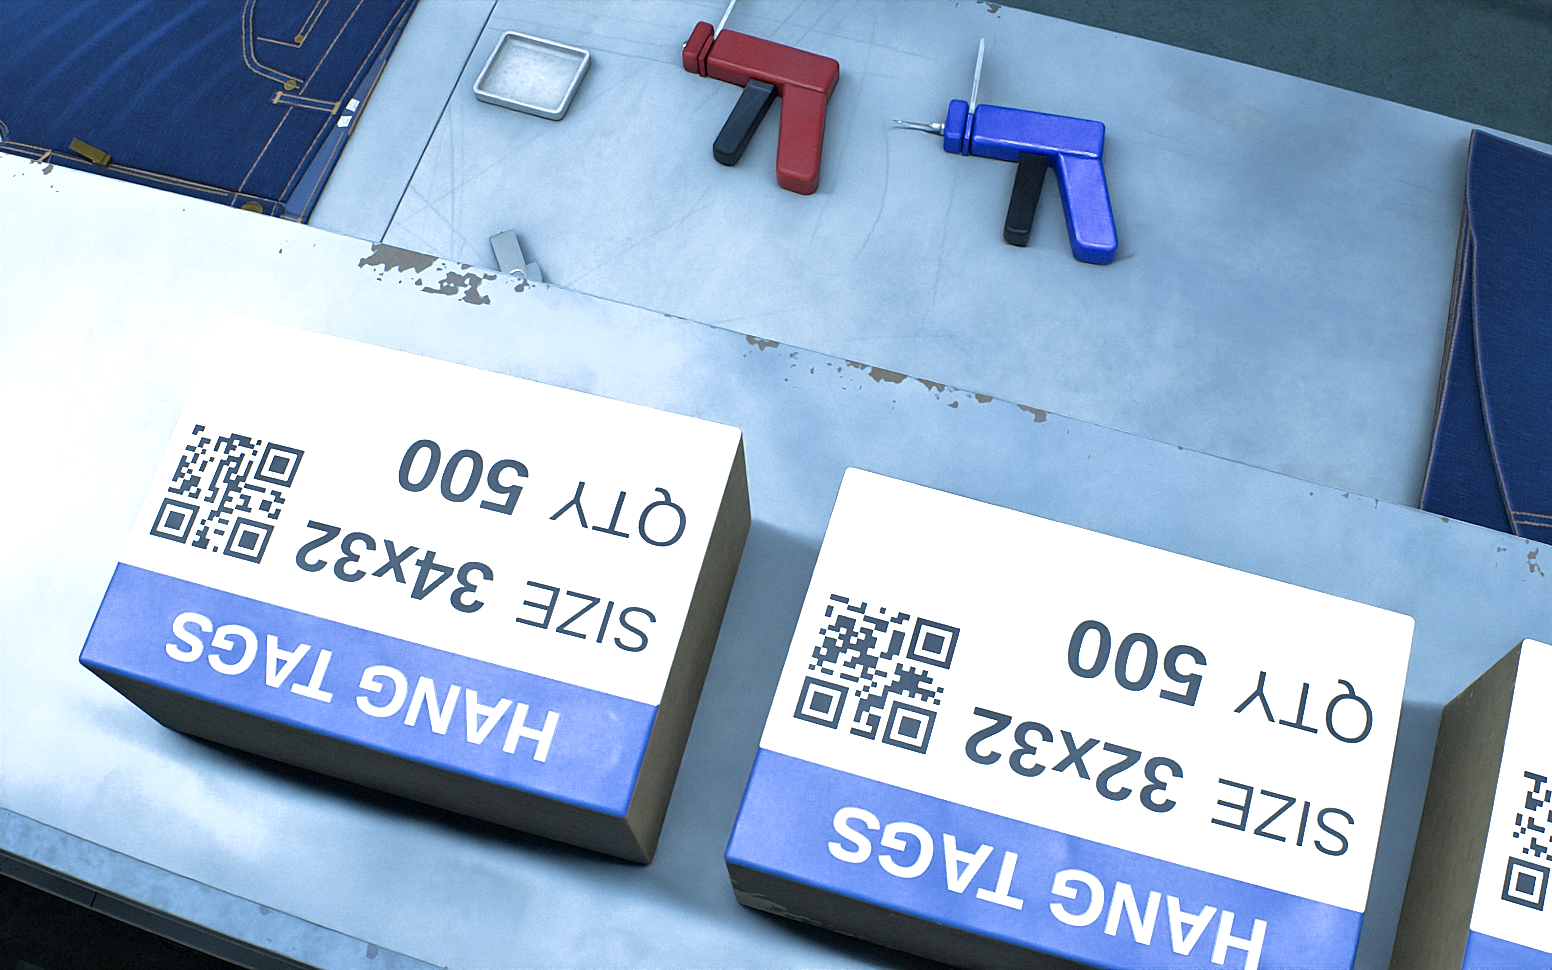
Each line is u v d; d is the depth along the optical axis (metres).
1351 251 1.103
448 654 0.461
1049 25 1.188
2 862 0.961
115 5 1.224
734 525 0.512
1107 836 0.434
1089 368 1.073
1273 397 1.060
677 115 1.164
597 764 0.447
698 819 0.510
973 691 0.452
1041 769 0.442
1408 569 0.535
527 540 0.474
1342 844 0.430
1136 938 0.423
